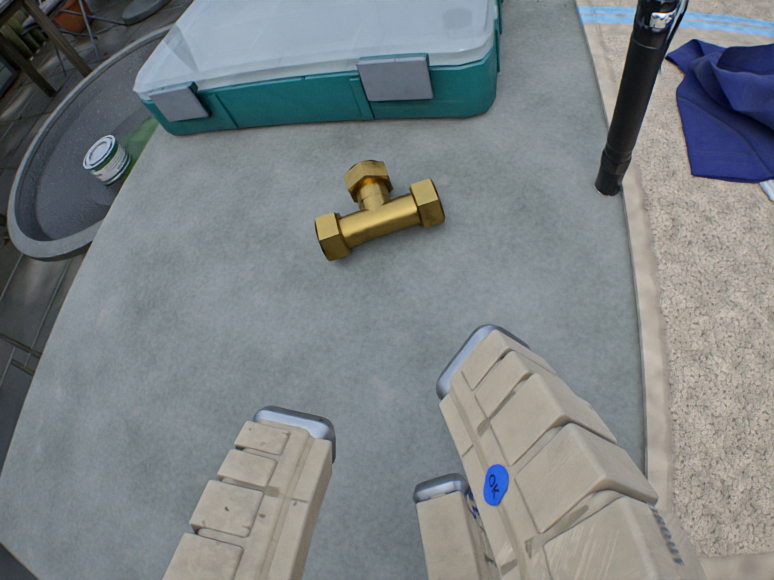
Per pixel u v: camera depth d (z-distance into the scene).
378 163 0.227
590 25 0.275
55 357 0.248
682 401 0.160
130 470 0.201
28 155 0.574
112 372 0.232
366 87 0.234
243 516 0.076
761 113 0.181
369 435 0.188
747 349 0.161
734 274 0.177
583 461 0.053
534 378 0.071
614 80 0.246
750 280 0.174
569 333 0.189
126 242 0.279
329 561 0.165
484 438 0.074
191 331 0.232
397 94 0.235
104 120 0.649
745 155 0.197
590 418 0.068
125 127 0.643
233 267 0.246
